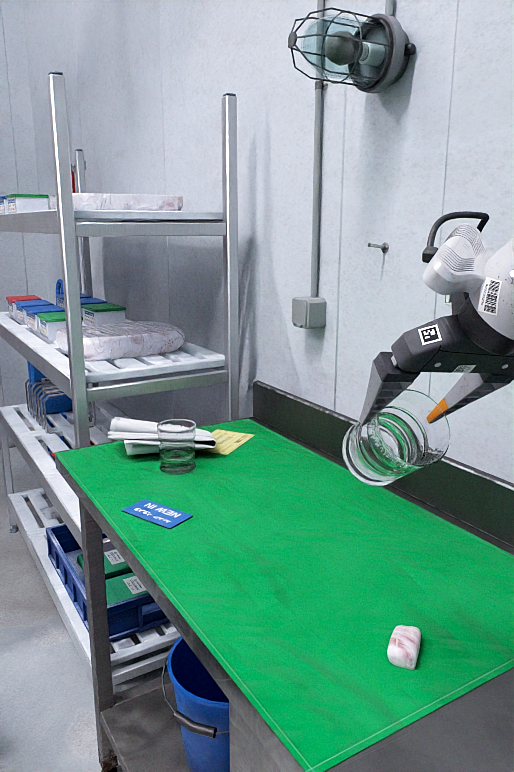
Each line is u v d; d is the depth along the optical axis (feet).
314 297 4.882
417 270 3.969
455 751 2.000
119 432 4.429
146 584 3.095
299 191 4.949
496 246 3.439
